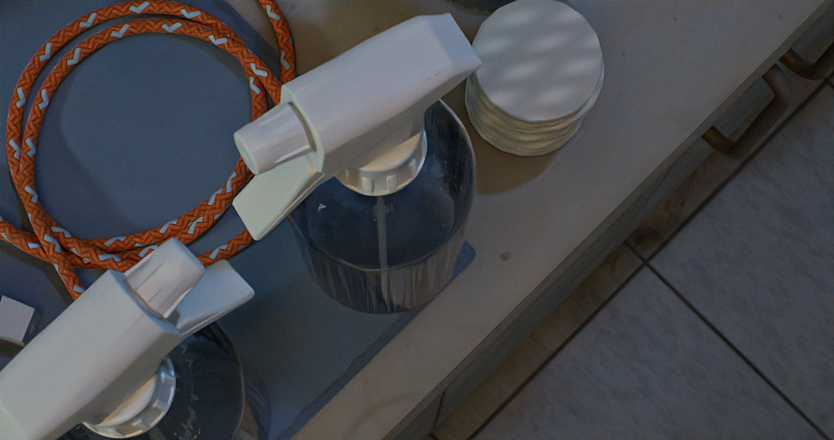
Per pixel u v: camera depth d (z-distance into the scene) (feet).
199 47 2.068
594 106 2.054
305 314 1.975
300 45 2.074
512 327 3.427
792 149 5.045
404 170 1.470
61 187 2.017
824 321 4.897
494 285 1.990
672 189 4.485
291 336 1.967
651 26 2.084
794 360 4.864
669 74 2.066
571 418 4.814
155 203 2.012
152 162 2.026
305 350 1.963
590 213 2.017
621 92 2.059
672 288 4.931
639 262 4.946
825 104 5.086
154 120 2.042
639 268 4.947
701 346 4.876
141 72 2.059
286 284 1.985
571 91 1.855
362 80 1.290
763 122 2.517
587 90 1.855
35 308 1.975
